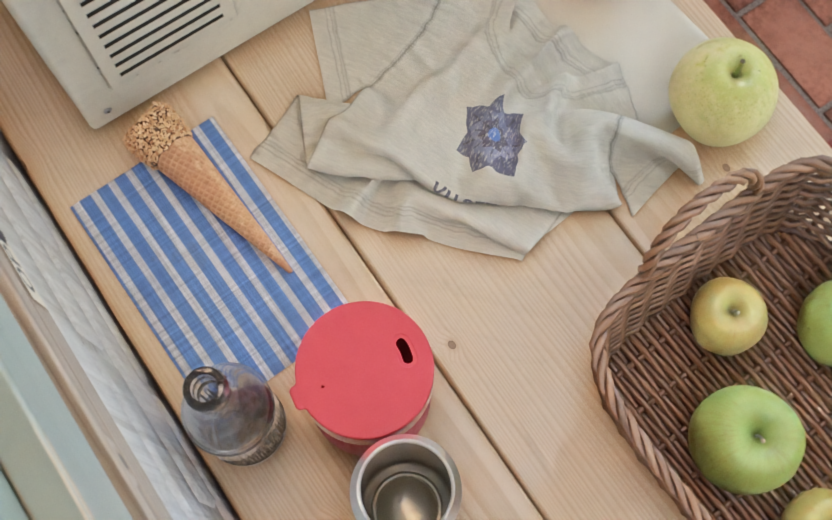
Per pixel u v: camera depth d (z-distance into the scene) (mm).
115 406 572
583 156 798
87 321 674
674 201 826
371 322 670
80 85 762
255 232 800
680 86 793
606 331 696
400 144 806
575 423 773
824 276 804
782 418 700
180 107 848
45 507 228
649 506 756
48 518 227
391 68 854
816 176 748
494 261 810
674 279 758
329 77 853
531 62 841
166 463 618
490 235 802
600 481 761
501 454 769
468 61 843
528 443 769
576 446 768
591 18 873
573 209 809
